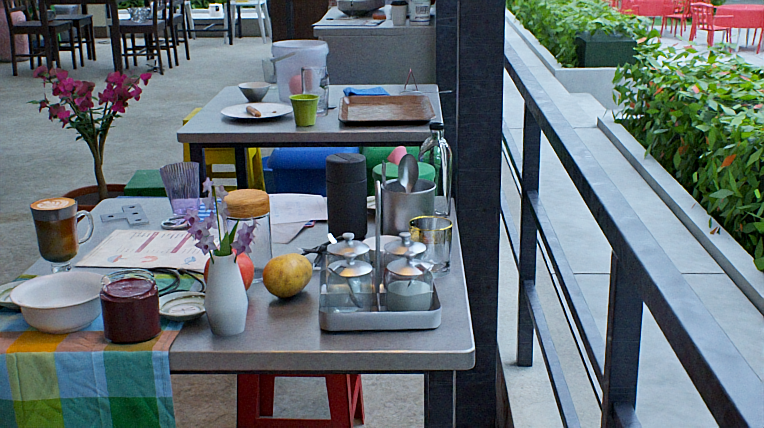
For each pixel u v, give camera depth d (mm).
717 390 846
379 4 5114
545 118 1938
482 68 2083
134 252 1811
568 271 1807
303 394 2822
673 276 1087
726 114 4755
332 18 4707
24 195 4894
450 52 4179
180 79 8313
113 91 3910
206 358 1399
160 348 1401
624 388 1318
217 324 1439
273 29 8298
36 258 3985
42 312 1425
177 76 8471
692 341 925
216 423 2669
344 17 4831
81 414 1429
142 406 1420
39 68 3879
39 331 1471
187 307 1530
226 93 3425
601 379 1405
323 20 4664
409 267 1451
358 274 1437
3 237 4254
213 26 10931
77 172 5322
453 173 4349
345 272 1438
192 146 2858
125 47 8854
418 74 4453
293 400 2788
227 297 1424
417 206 1689
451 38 4160
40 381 1410
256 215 1611
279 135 2809
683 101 4915
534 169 2326
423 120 2860
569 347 3101
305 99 2830
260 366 1401
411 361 1391
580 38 8562
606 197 1389
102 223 1988
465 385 2324
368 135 2801
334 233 1853
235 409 2742
